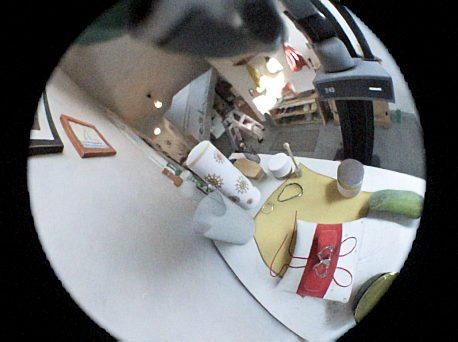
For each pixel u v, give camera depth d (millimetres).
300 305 79
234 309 111
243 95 2256
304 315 55
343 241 88
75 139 112
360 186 114
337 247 89
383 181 81
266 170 389
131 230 157
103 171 206
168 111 4372
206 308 94
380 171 94
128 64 708
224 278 207
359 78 94
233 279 219
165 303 69
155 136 6084
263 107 1959
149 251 149
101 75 444
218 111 4819
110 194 177
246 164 417
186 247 251
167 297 82
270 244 220
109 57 348
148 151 1637
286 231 215
